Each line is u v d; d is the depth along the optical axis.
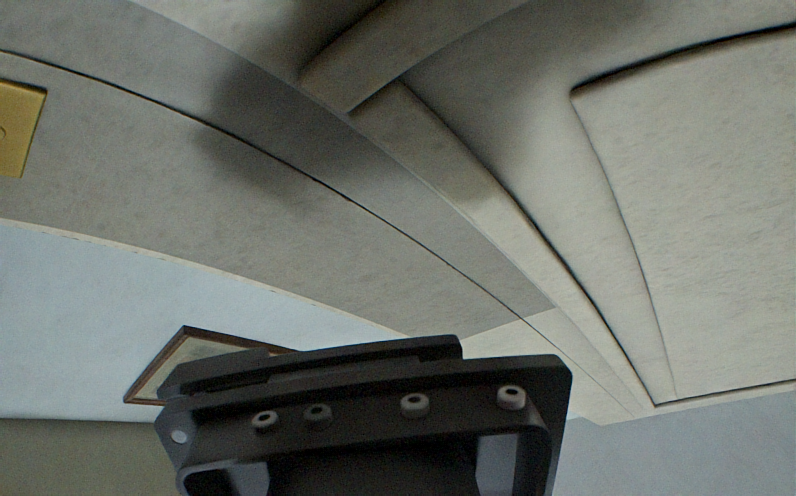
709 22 0.062
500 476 0.117
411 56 0.081
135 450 0.839
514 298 0.274
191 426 0.095
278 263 0.196
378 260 0.210
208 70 0.078
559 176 0.150
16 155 0.074
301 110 0.104
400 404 0.092
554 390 0.099
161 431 0.094
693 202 0.153
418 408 0.086
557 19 0.073
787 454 1.154
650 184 0.144
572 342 0.370
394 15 0.067
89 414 0.722
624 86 0.092
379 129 0.110
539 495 0.098
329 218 0.167
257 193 0.141
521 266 0.215
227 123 0.101
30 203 0.099
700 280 0.234
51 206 0.106
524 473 0.106
